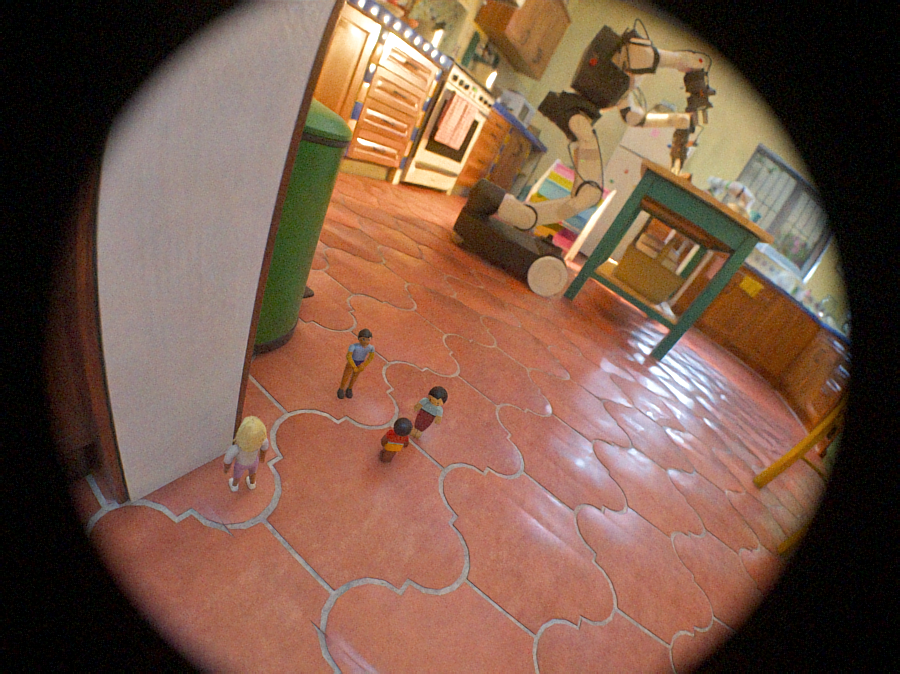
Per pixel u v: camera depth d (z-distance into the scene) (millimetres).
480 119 2796
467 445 704
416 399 747
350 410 640
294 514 450
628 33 1255
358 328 862
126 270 227
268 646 320
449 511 563
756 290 3347
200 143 218
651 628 527
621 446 977
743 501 1045
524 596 495
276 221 320
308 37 227
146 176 201
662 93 3707
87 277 206
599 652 462
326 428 585
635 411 1213
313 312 831
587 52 1441
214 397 388
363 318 908
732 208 1615
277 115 251
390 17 1571
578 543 622
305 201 519
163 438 353
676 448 1128
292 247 555
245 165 257
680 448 1142
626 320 2369
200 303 300
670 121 1731
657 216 2686
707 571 700
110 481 324
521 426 839
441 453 656
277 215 317
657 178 1691
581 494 736
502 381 968
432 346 950
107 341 242
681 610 582
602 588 560
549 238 2123
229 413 428
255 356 643
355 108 1839
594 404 1109
